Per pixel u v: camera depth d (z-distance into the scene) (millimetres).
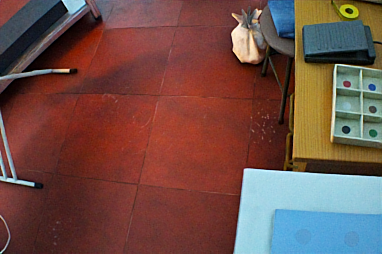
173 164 1532
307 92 710
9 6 2416
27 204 1581
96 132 1688
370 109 659
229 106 1610
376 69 669
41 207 1559
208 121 1595
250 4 1883
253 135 1521
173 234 1391
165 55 1824
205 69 1732
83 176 1591
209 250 1334
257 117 1557
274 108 1560
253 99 1604
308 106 695
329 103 689
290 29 1135
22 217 1553
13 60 1847
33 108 1849
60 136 1722
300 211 513
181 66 1769
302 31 765
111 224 1459
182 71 1753
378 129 637
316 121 677
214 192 1440
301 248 488
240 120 1566
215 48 1781
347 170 697
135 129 1651
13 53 1820
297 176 549
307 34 743
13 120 1843
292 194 537
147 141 1609
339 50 693
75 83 1863
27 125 1802
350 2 802
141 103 1713
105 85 1812
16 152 1736
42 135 1749
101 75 1850
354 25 706
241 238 522
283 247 494
